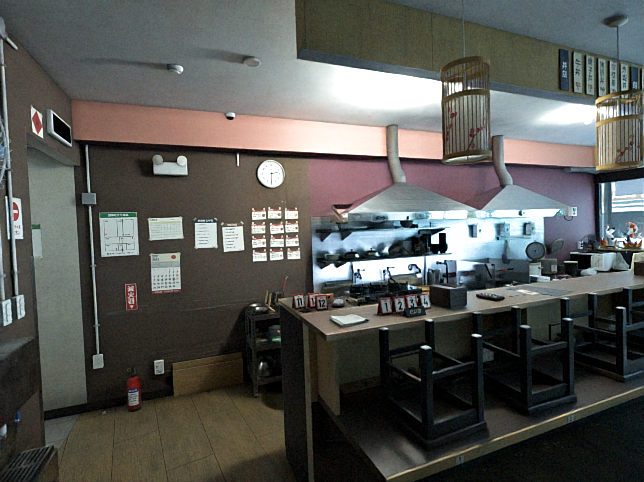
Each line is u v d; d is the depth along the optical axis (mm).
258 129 3371
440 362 1922
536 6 1804
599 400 1593
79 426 2784
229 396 3201
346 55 1635
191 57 2199
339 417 1529
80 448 2493
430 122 3778
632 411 2713
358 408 1599
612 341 2330
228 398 3164
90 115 2844
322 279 3830
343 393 1627
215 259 3397
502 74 2018
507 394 1603
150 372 3193
